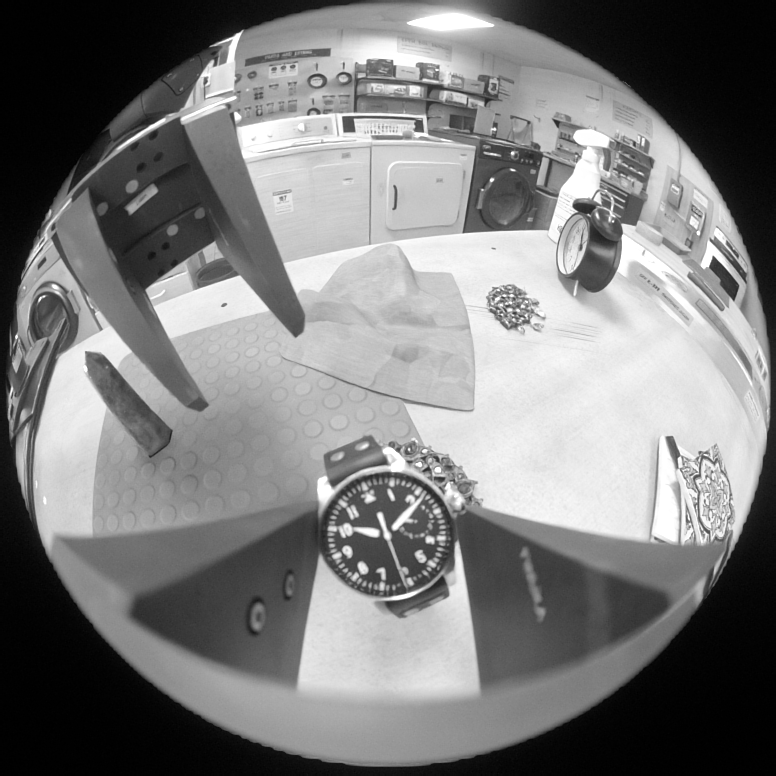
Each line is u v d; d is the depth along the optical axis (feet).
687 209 6.758
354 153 4.330
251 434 0.701
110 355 0.881
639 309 1.251
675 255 1.949
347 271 1.141
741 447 0.657
